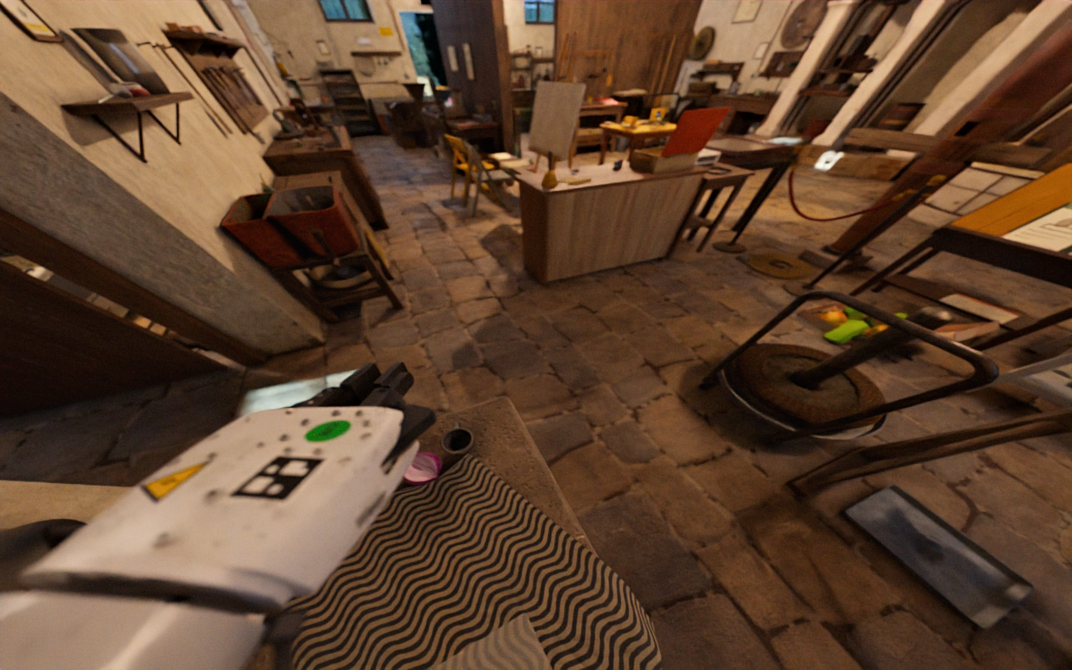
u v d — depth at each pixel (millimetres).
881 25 3730
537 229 1908
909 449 1079
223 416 1479
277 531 102
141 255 1131
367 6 6085
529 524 481
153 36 1592
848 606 931
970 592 948
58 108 867
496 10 2825
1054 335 1805
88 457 1333
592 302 2129
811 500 1156
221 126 1887
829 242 2753
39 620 70
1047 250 1318
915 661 844
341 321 2021
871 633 886
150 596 100
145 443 1378
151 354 1447
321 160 2483
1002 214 1459
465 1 3200
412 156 5651
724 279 2322
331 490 118
